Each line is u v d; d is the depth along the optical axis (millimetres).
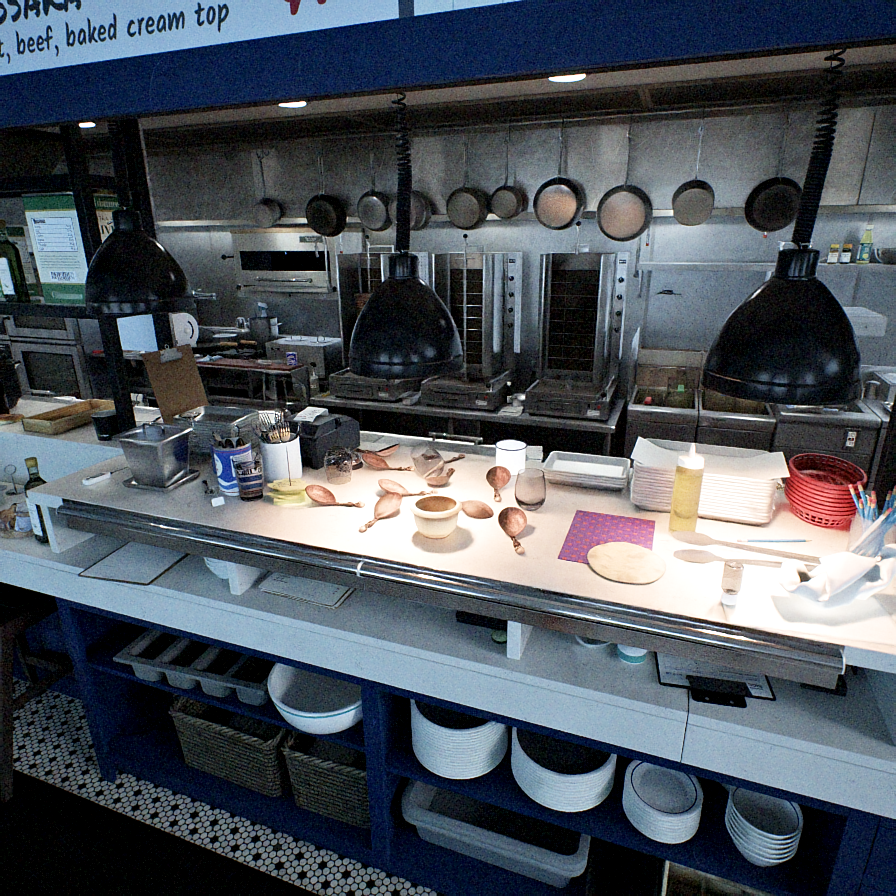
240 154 3475
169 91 907
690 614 1143
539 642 1398
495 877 1661
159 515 1576
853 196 2540
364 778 1712
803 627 1102
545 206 2882
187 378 2251
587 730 1289
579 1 689
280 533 1473
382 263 4035
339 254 4257
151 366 2108
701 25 657
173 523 1560
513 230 4294
